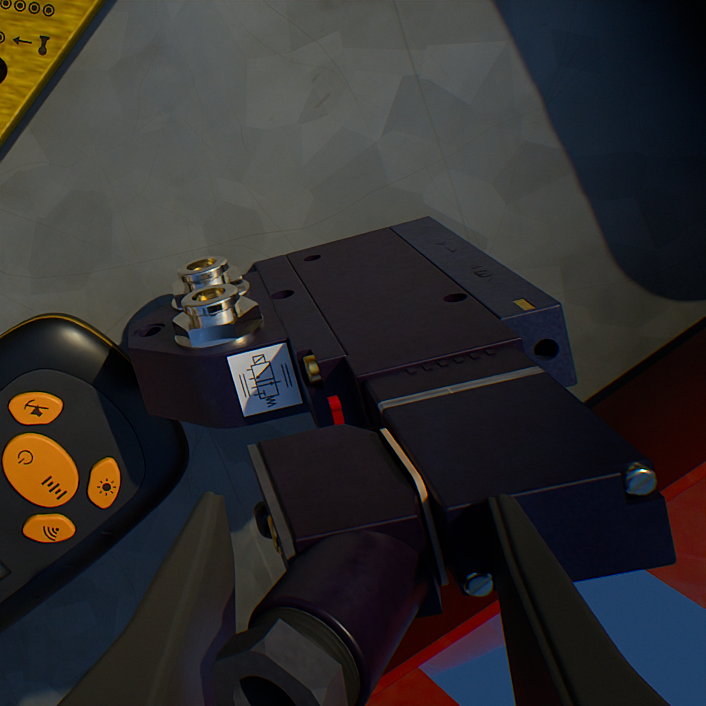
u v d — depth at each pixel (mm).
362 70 210
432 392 133
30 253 230
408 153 213
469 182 213
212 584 103
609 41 202
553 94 206
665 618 226
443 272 177
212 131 217
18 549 219
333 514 111
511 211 213
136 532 246
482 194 213
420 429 124
